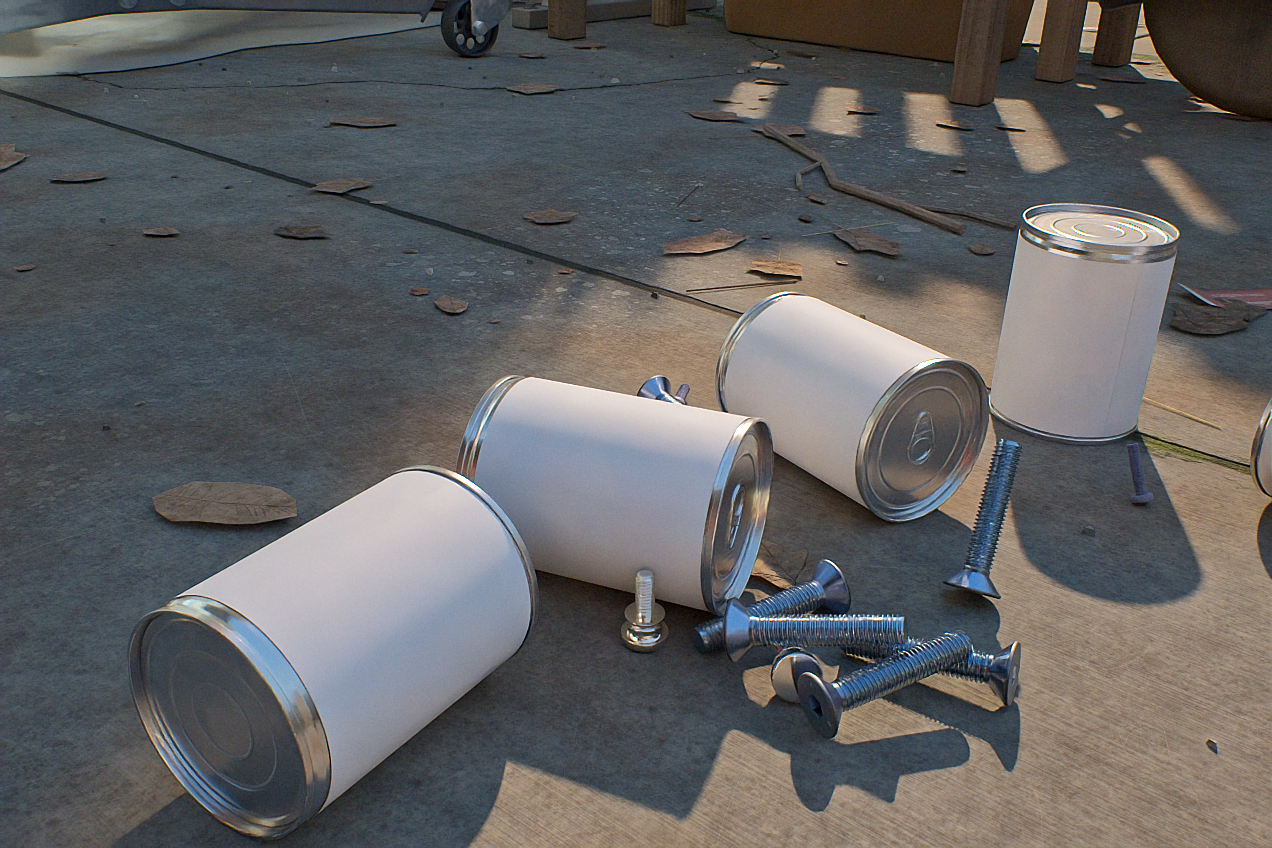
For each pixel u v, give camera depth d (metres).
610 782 0.413
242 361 0.730
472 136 1.300
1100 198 1.147
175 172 1.125
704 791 0.411
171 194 1.057
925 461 0.575
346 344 0.760
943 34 1.839
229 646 0.358
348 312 0.811
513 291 0.859
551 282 0.879
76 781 0.406
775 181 1.166
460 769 0.417
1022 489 0.614
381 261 0.909
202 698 0.376
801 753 0.430
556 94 1.530
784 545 0.557
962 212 1.065
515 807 0.401
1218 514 0.597
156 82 1.517
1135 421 0.674
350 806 0.399
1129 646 0.494
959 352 0.780
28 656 0.465
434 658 0.393
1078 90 1.677
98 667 0.461
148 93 1.453
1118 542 0.569
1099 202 1.133
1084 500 0.606
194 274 0.870
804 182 1.166
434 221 1.008
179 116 1.343
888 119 1.453
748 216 1.052
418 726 0.401
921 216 1.054
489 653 0.420
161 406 0.670
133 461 0.611
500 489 0.489
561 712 0.446
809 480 0.616
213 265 0.889
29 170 1.115
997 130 1.416
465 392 0.700
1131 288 0.626
